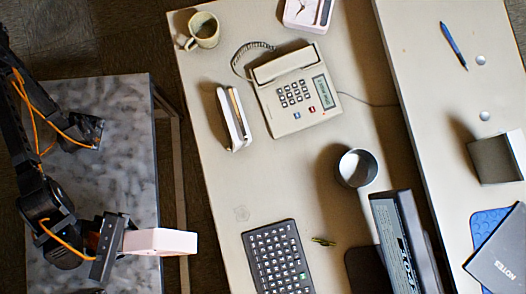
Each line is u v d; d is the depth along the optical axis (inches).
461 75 51.54
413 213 42.00
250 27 60.42
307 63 56.35
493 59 51.72
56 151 64.76
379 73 59.81
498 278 48.74
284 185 58.36
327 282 57.16
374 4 52.84
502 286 48.66
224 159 58.68
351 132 59.04
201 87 59.61
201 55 60.04
